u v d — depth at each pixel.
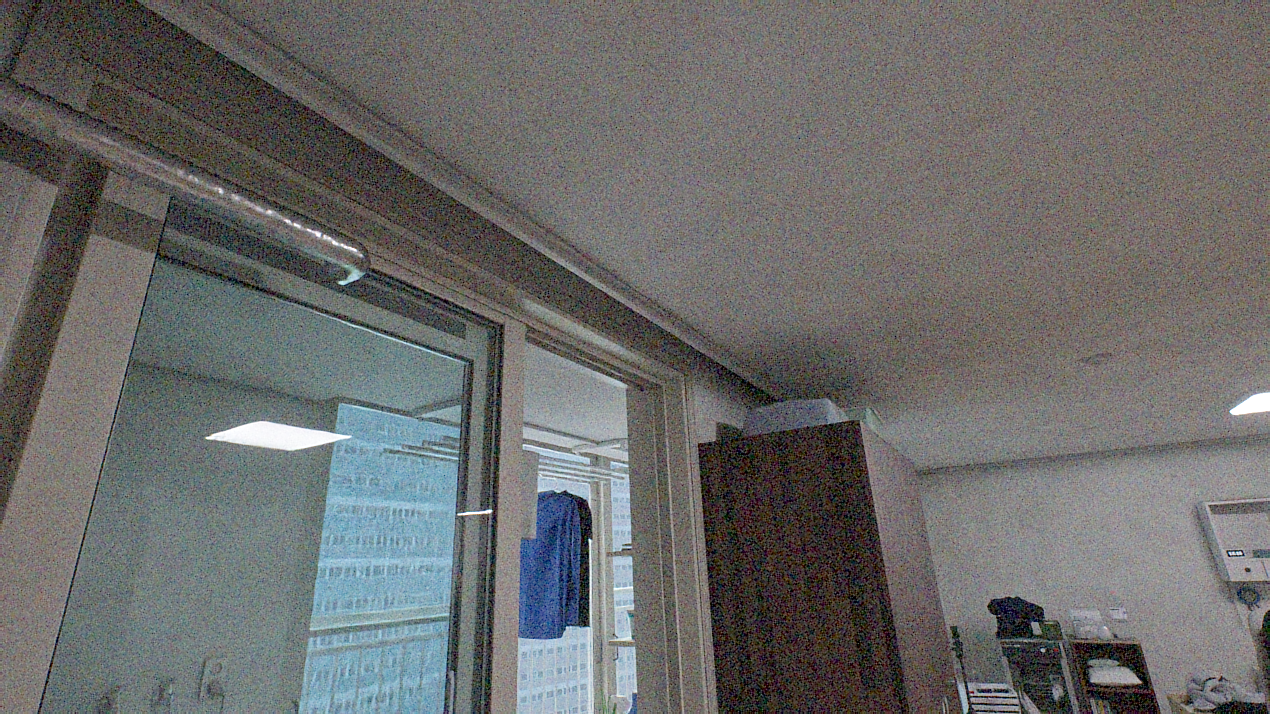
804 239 1.467
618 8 0.841
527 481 2.794
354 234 1.199
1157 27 0.908
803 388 2.743
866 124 1.086
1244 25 0.911
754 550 1.969
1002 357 2.422
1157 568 4.532
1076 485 4.926
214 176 0.818
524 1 0.825
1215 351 2.459
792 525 1.925
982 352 2.351
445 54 0.903
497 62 0.921
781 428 2.180
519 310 1.584
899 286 1.745
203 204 0.815
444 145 1.095
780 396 2.756
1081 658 4.466
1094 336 2.225
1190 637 4.342
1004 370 2.597
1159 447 4.702
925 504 5.478
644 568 2.087
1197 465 4.565
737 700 1.873
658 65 0.939
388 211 1.182
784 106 1.035
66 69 0.779
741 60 0.936
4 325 0.683
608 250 1.480
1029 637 4.506
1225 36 0.929
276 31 0.854
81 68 0.799
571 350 1.849
